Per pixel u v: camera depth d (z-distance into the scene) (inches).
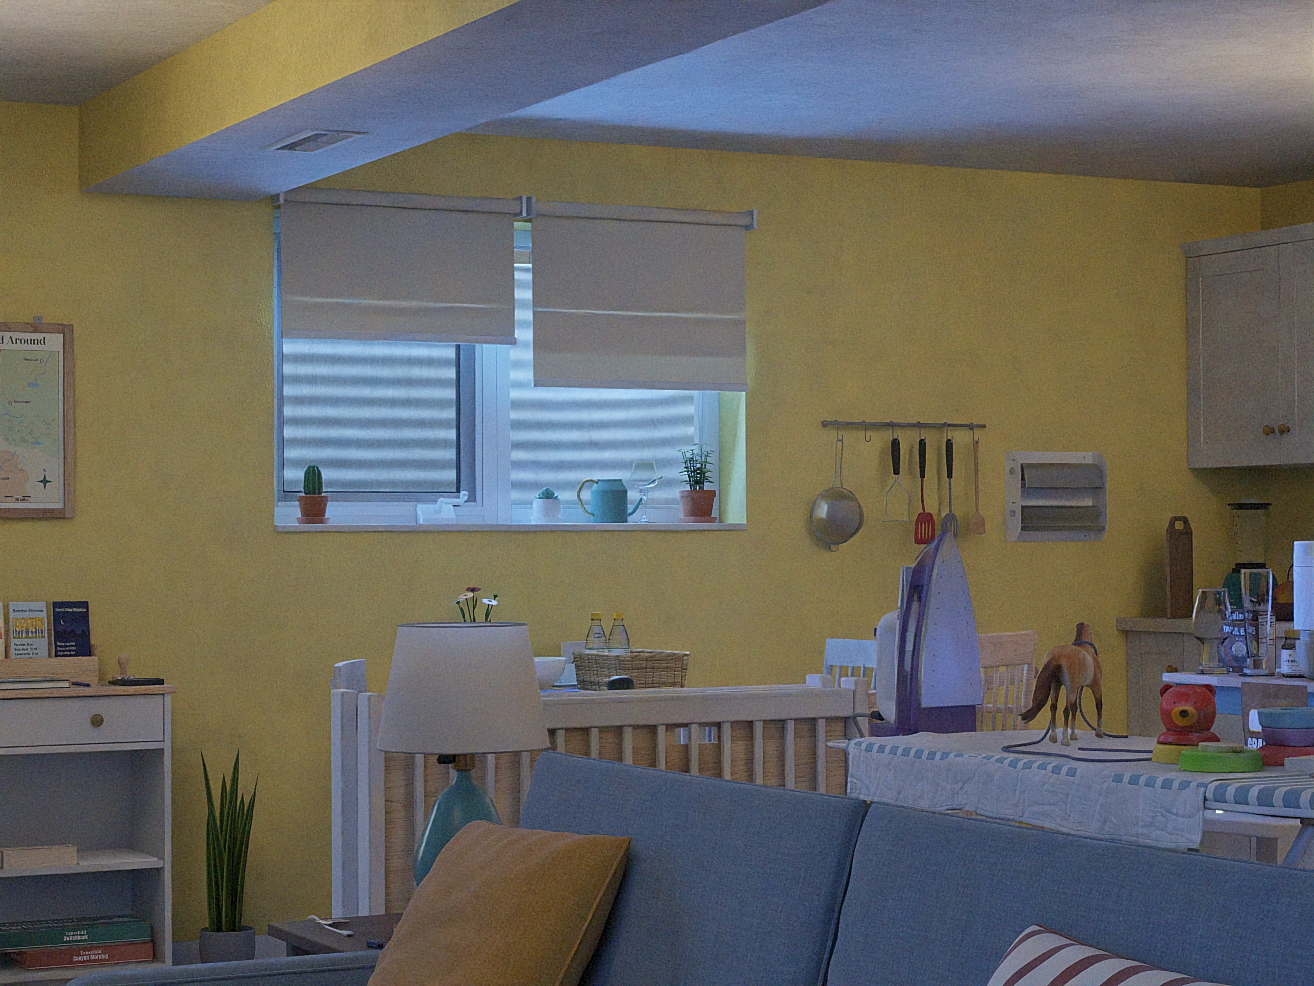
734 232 325.36
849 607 333.10
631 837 134.50
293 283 299.47
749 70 270.31
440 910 136.60
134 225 292.53
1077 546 348.95
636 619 319.63
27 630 284.58
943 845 110.99
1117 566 351.81
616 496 319.95
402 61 212.73
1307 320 336.88
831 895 118.82
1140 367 354.00
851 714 208.57
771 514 328.24
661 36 202.83
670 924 128.67
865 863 115.71
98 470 290.31
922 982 109.40
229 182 283.37
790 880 120.69
